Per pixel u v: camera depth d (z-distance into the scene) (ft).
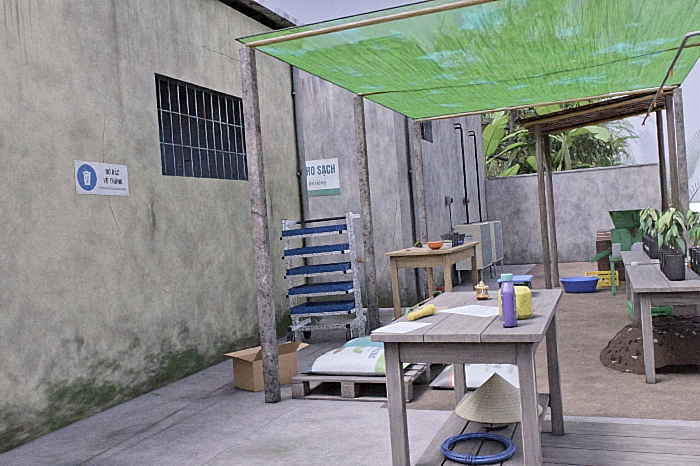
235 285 19.352
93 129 14.310
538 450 7.150
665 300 12.966
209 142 25.482
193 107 25.695
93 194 14.184
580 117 27.428
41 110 13.002
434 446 8.595
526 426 7.188
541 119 25.640
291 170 23.364
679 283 13.201
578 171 42.013
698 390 12.388
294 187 23.503
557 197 42.557
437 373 15.225
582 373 14.264
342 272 19.437
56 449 11.681
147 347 15.509
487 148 54.417
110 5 15.076
